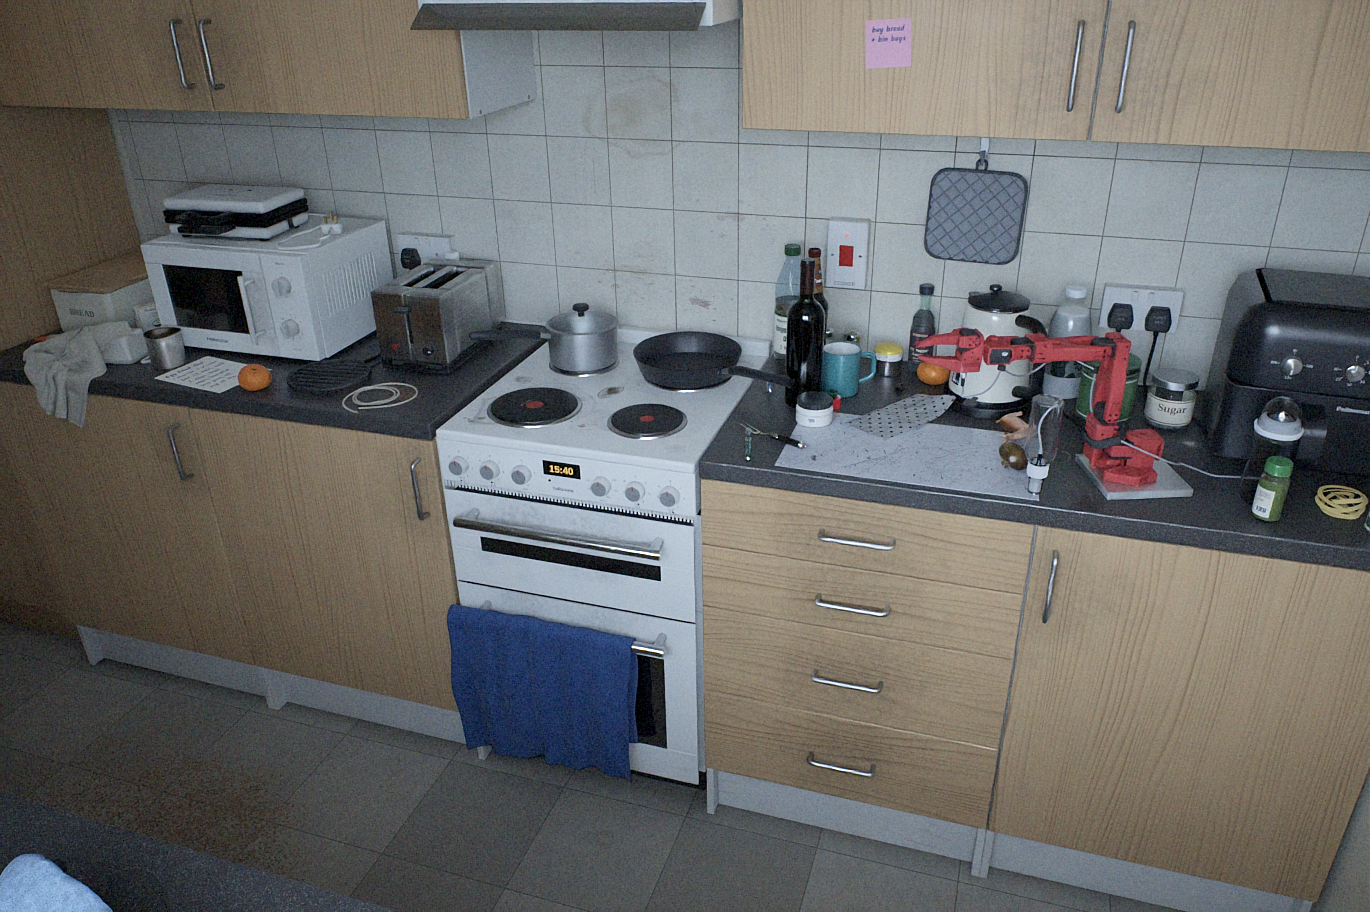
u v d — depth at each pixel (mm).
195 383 2250
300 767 2460
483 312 2368
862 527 1830
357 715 2606
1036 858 2109
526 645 2143
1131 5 1581
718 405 2118
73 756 2505
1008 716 1909
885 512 1802
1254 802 1823
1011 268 2129
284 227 2350
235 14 2080
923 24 1686
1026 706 1886
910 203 2136
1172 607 1708
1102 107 1656
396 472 2125
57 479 2488
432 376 2259
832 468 1829
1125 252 2044
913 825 2175
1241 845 1871
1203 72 1589
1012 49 1661
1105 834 1958
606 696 2113
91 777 2440
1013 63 1669
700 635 2113
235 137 2595
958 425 1982
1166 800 1880
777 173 2197
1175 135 1640
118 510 2465
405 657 2369
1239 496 1714
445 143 2415
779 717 2089
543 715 2197
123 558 2541
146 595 2577
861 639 1939
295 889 1036
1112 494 1705
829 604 1890
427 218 2521
